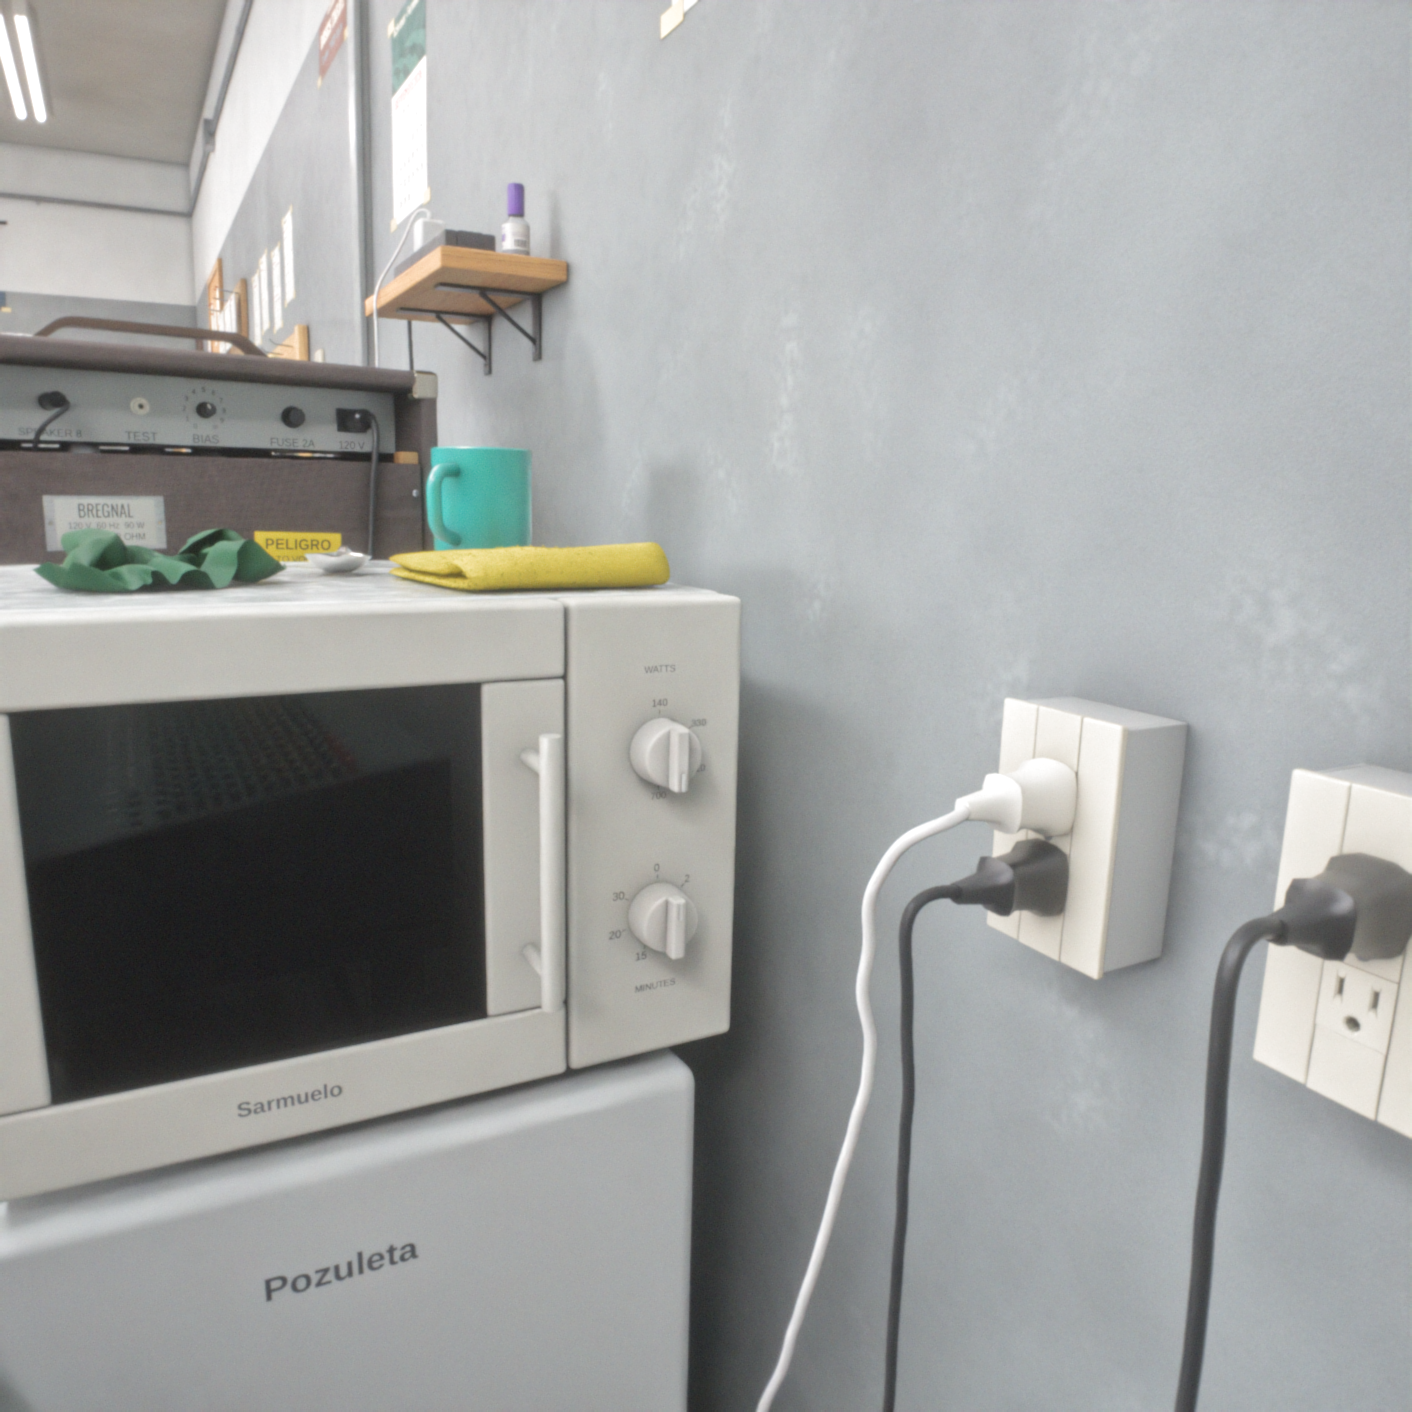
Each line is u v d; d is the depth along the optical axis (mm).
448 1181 641
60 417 937
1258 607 447
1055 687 550
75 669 503
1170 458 479
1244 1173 470
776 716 791
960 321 591
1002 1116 607
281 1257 599
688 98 840
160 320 5540
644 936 656
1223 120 443
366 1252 624
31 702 497
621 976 678
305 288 2493
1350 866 363
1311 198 413
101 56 4044
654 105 891
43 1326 544
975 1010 621
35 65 3929
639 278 939
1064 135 517
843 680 714
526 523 860
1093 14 496
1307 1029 392
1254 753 453
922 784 649
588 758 640
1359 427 404
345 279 2073
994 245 564
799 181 716
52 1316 545
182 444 1009
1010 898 480
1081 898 485
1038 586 555
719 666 671
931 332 613
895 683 665
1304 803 388
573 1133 677
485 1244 661
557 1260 689
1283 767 442
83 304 5362
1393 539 396
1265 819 451
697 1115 956
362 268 1843
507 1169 659
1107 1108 538
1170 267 471
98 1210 556
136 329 1006
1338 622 417
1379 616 403
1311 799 385
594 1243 700
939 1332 670
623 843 661
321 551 1060
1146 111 475
